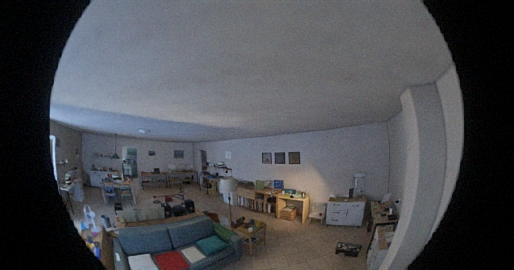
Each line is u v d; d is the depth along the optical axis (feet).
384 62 1.518
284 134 13.291
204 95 3.135
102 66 1.135
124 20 0.668
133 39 0.995
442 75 0.876
